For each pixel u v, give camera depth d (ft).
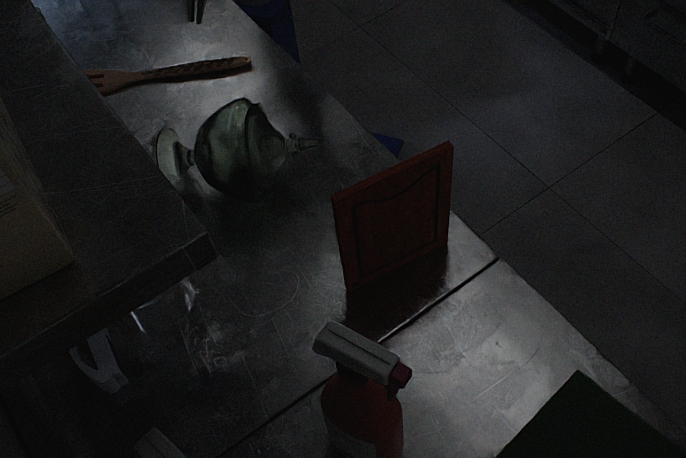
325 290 3.224
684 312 6.136
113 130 1.780
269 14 5.170
